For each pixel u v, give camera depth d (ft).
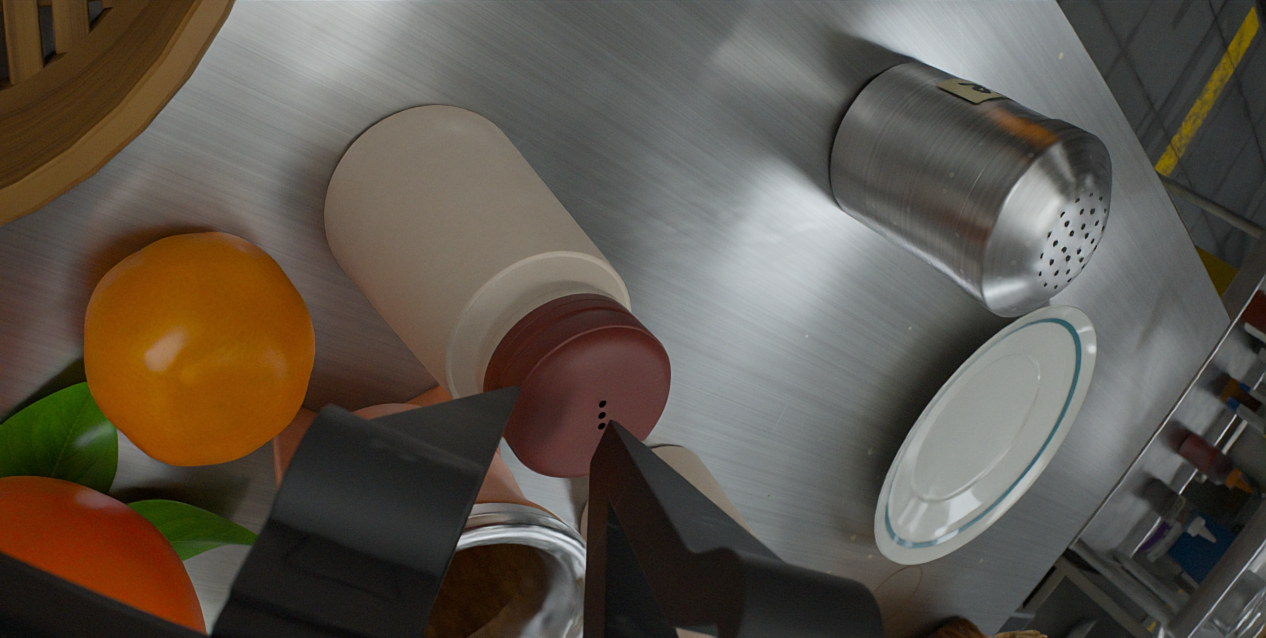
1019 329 1.479
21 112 0.579
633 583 0.481
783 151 1.054
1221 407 5.949
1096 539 5.831
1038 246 0.902
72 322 0.733
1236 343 5.418
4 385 0.724
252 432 0.701
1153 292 1.807
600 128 0.912
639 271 1.041
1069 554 10.664
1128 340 1.860
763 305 1.180
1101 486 2.260
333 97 0.756
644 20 0.869
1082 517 2.307
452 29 0.777
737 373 1.226
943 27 1.076
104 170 0.683
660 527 0.428
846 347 1.322
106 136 0.487
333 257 0.838
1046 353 1.620
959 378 1.477
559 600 0.810
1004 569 2.183
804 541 1.564
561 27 0.829
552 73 0.851
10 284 0.685
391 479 0.307
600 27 0.850
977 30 1.110
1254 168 7.919
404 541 0.303
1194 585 13.243
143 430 0.654
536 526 0.709
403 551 0.304
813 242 1.164
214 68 0.689
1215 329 2.150
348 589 0.281
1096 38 5.503
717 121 0.982
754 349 1.218
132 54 0.536
